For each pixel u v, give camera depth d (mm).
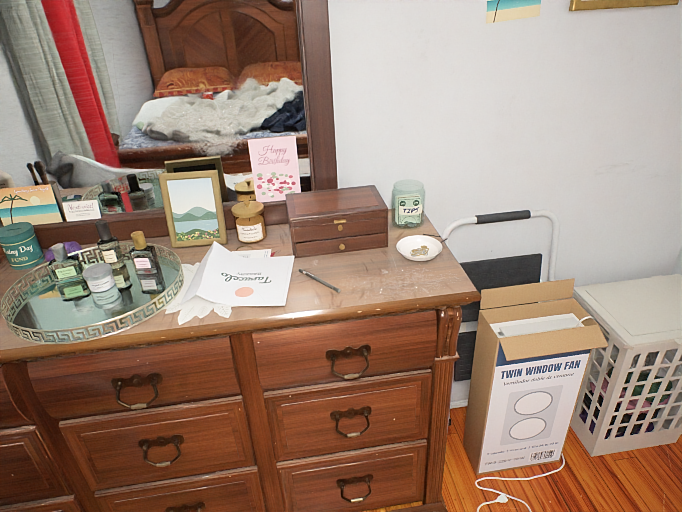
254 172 1328
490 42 1295
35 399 1112
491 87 1357
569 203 1592
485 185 1511
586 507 1602
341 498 1450
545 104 1406
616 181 1577
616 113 1455
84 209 1309
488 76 1340
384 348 1151
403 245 1256
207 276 1116
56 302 1101
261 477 1373
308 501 1433
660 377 1735
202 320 1034
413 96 1337
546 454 1717
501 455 1679
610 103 1436
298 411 1236
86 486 1283
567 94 1401
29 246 1237
